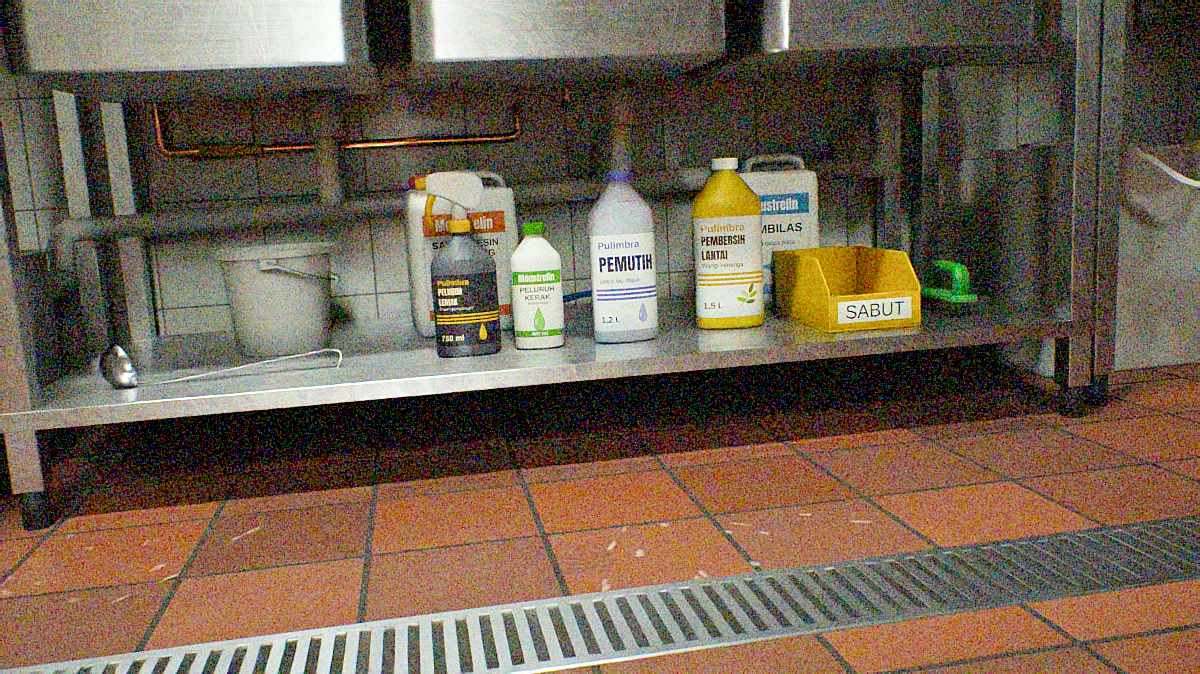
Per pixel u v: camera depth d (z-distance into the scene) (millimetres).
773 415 1635
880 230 2068
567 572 1033
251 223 1804
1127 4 2078
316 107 1598
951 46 1461
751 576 991
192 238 1872
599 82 1734
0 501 1387
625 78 1686
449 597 986
